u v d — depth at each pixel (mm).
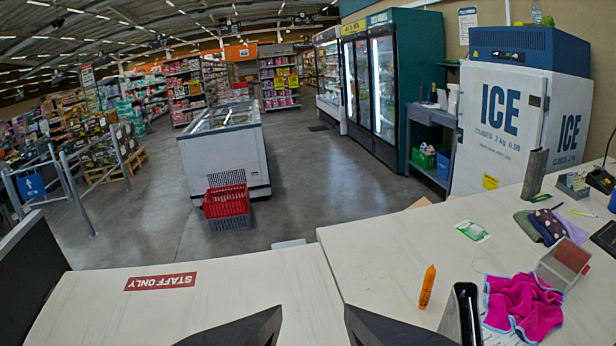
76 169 4919
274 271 679
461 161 1916
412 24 2542
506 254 605
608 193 713
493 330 414
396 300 549
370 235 778
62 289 591
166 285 640
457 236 715
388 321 93
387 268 646
